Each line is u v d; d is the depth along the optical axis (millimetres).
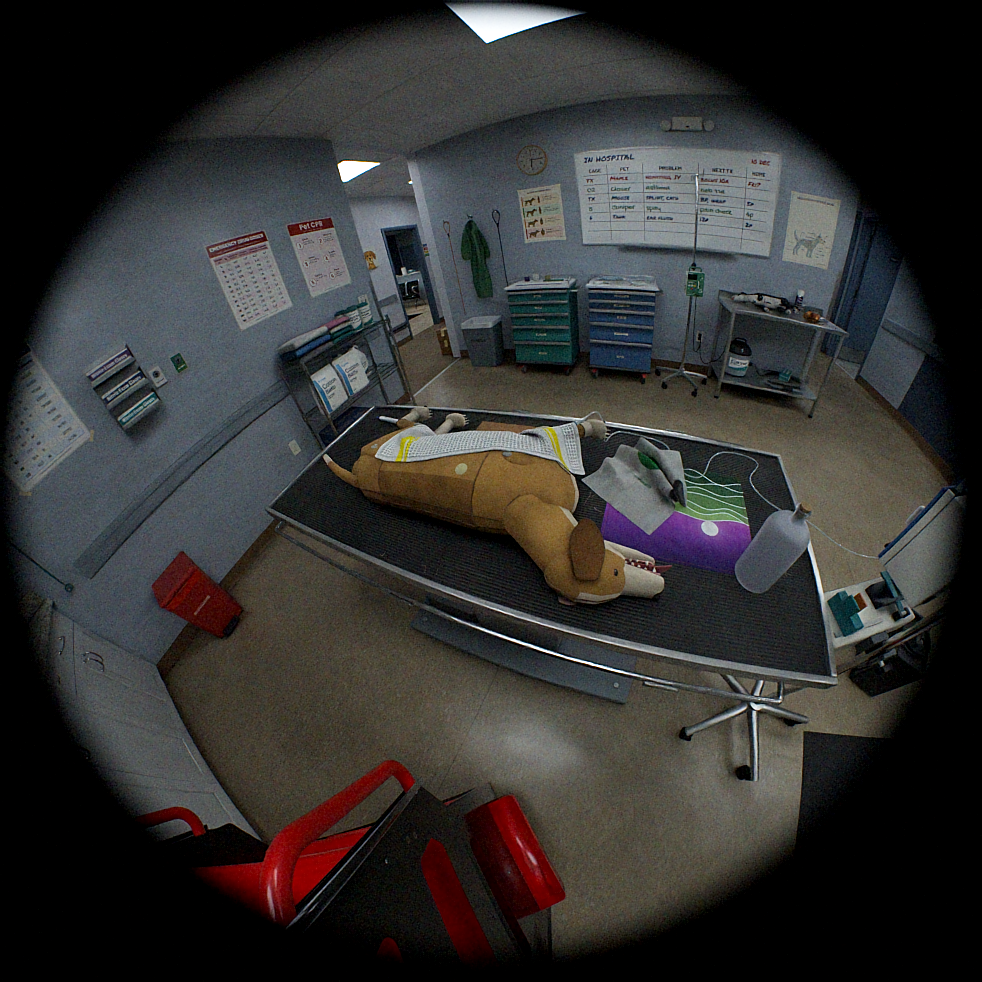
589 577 420
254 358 1644
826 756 533
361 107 1130
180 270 1036
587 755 863
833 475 1452
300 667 1279
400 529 704
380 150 1915
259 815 727
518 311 2729
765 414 2078
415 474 606
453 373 3562
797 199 1200
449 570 601
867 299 2012
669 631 426
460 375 3475
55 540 713
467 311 3450
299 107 910
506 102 1402
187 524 1417
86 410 806
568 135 1676
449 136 1943
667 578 495
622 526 599
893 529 1022
